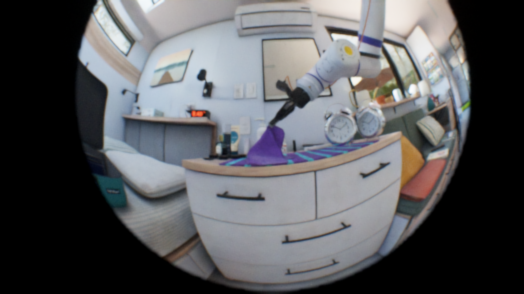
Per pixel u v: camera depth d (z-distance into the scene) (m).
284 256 0.127
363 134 0.366
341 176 0.249
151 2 0.704
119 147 0.307
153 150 0.592
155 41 1.122
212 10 1.041
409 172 0.244
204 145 0.639
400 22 0.967
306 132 0.722
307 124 0.742
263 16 0.934
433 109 0.466
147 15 0.728
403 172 0.272
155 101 0.825
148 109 0.661
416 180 0.162
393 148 0.256
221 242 0.151
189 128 0.679
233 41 1.045
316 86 0.418
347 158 0.261
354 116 0.740
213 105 0.804
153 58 1.071
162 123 0.693
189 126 0.685
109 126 0.378
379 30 0.251
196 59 0.984
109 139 0.269
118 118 0.549
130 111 0.768
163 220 0.112
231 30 1.117
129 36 0.650
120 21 0.394
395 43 1.161
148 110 0.658
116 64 0.518
